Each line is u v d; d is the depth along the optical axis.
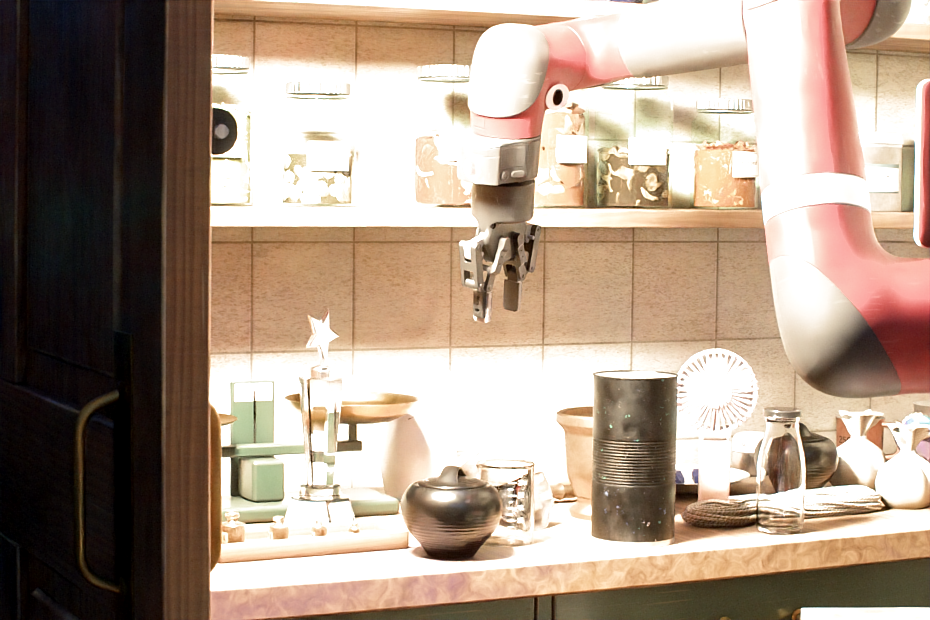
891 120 3.183
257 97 2.706
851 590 2.461
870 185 2.966
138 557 1.578
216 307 2.697
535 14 2.633
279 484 2.502
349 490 2.607
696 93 3.016
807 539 2.405
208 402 1.532
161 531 1.522
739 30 2.242
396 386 2.661
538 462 2.735
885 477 2.637
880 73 3.168
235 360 2.713
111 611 1.661
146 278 1.545
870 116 3.163
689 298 3.029
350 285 2.782
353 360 2.790
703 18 2.271
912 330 1.901
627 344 2.985
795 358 1.934
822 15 1.994
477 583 2.205
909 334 1.901
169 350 1.515
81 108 1.732
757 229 3.078
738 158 2.852
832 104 1.965
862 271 1.911
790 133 1.961
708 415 2.601
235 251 2.705
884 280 1.912
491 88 2.303
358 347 2.792
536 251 2.446
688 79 3.008
